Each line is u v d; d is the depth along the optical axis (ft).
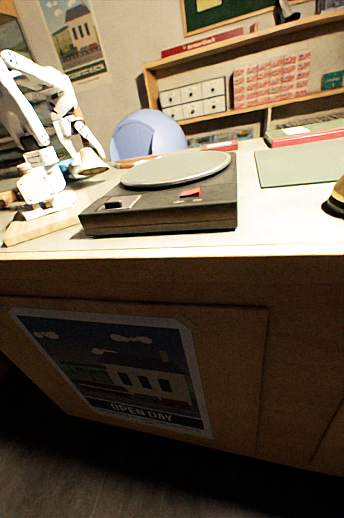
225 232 0.937
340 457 1.814
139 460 2.764
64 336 1.686
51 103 1.662
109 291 1.290
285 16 4.344
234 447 2.242
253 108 4.921
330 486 2.291
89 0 5.124
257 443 2.110
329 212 0.911
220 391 1.627
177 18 4.969
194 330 1.275
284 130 2.141
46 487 2.717
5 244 1.286
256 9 4.590
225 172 1.171
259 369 1.353
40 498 2.642
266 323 1.115
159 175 1.217
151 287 1.188
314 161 1.408
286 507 2.235
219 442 2.258
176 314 1.223
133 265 0.953
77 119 1.673
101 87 6.076
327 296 0.966
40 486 2.735
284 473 2.439
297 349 1.209
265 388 1.512
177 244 0.931
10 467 2.952
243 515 2.248
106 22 5.283
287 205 1.028
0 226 1.576
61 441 3.091
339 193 0.856
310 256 0.741
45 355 1.984
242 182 1.381
